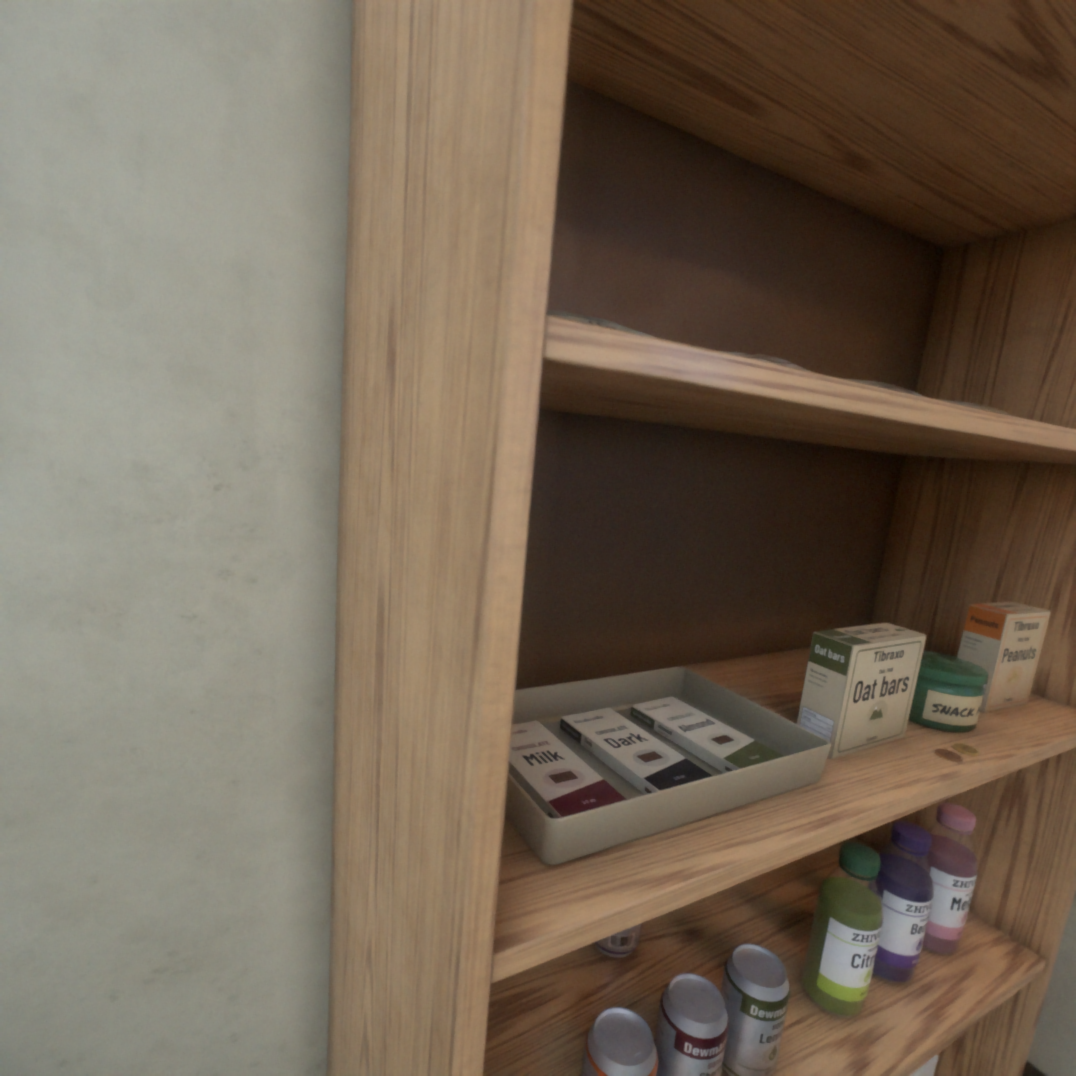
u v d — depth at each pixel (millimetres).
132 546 495
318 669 592
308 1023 669
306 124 492
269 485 536
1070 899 813
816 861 992
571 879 396
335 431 554
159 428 487
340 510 558
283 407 528
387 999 448
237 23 457
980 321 882
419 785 370
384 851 446
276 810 601
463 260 295
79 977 544
